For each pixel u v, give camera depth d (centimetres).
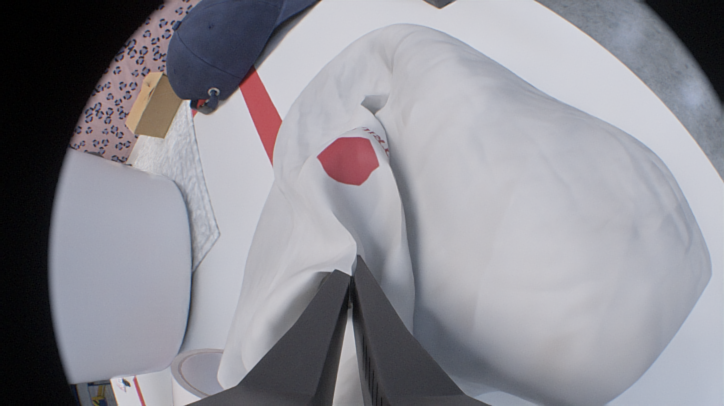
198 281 29.7
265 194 26.2
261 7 23.6
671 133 14.1
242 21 23.2
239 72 28.2
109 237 18.9
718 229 12.6
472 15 19.9
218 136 30.7
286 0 25.3
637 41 77.7
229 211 28.1
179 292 26.9
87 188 16.9
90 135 35.2
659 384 13.8
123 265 20.3
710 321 12.6
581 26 87.6
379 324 7.8
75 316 15.1
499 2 19.0
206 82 27.0
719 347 12.0
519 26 18.4
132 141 45.8
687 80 69.2
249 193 27.1
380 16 23.3
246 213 27.0
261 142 27.2
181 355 20.0
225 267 27.8
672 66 71.8
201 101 34.2
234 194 28.0
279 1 24.9
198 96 28.8
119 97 35.2
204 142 31.9
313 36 26.4
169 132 37.1
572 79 16.9
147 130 33.5
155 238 24.3
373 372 6.9
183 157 33.4
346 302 9.3
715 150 66.4
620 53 81.6
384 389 6.1
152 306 23.8
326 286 8.8
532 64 18.0
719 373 11.7
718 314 12.3
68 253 14.3
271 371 5.9
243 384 5.5
